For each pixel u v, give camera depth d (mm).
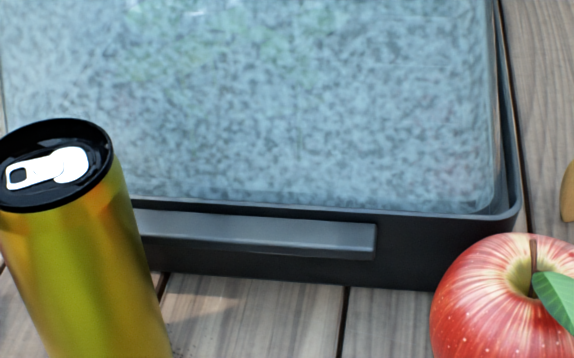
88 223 255
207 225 344
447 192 403
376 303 374
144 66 343
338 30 482
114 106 476
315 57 455
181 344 363
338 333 364
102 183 256
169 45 508
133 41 508
